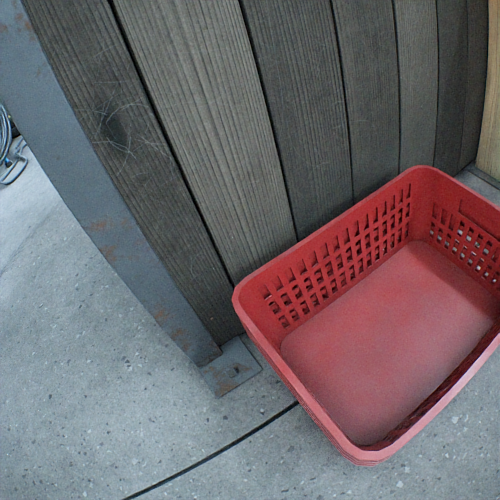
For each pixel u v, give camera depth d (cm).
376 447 32.3
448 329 47.2
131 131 31.7
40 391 63.5
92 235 35.1
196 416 54.5
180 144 35.3
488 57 55.4
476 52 53.0
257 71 35.6
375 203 50.5
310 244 47.5
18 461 51.8
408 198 54.4
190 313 50.3
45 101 25.0
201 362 59.1
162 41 27.8
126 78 28.3
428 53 46.2
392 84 46.3
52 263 92.5
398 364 46.2
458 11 43.9
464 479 35.7
